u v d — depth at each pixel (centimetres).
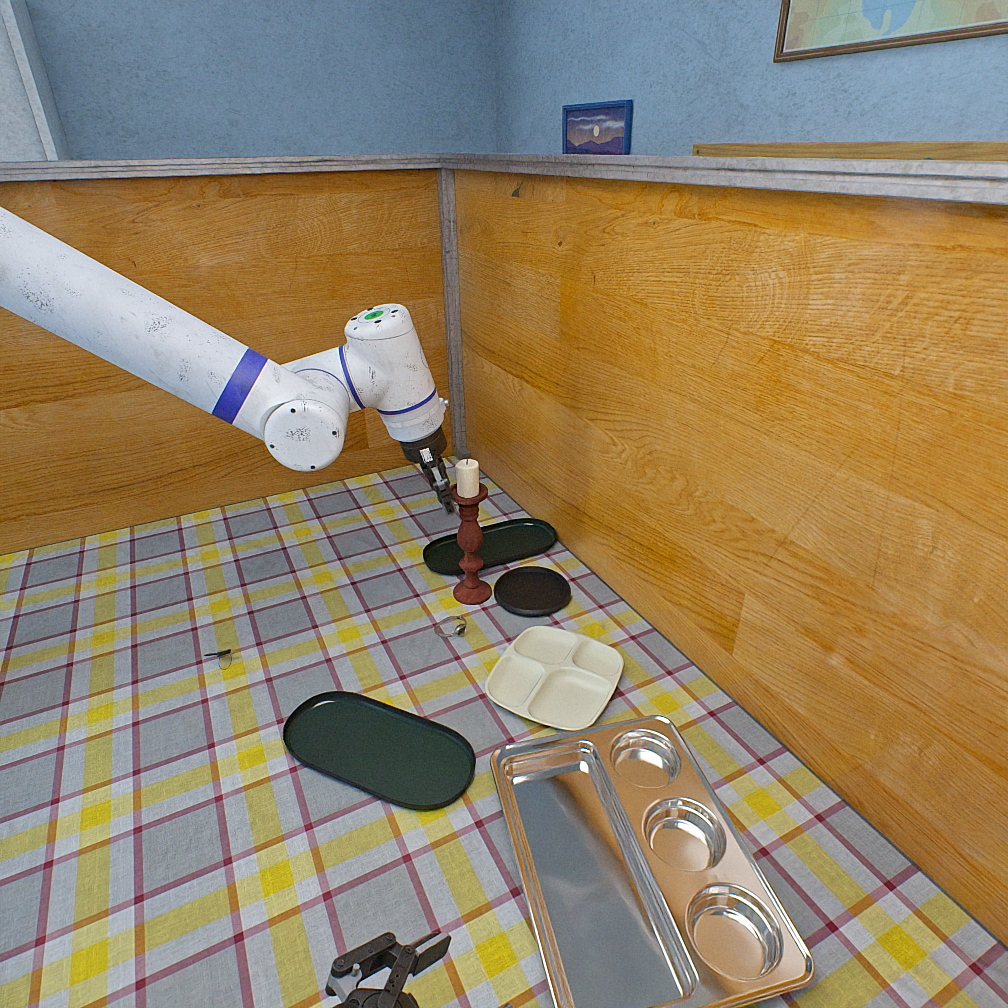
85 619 121.3
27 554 141.0
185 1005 66.6
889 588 73.2
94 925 73.6
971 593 65.1
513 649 109.7
